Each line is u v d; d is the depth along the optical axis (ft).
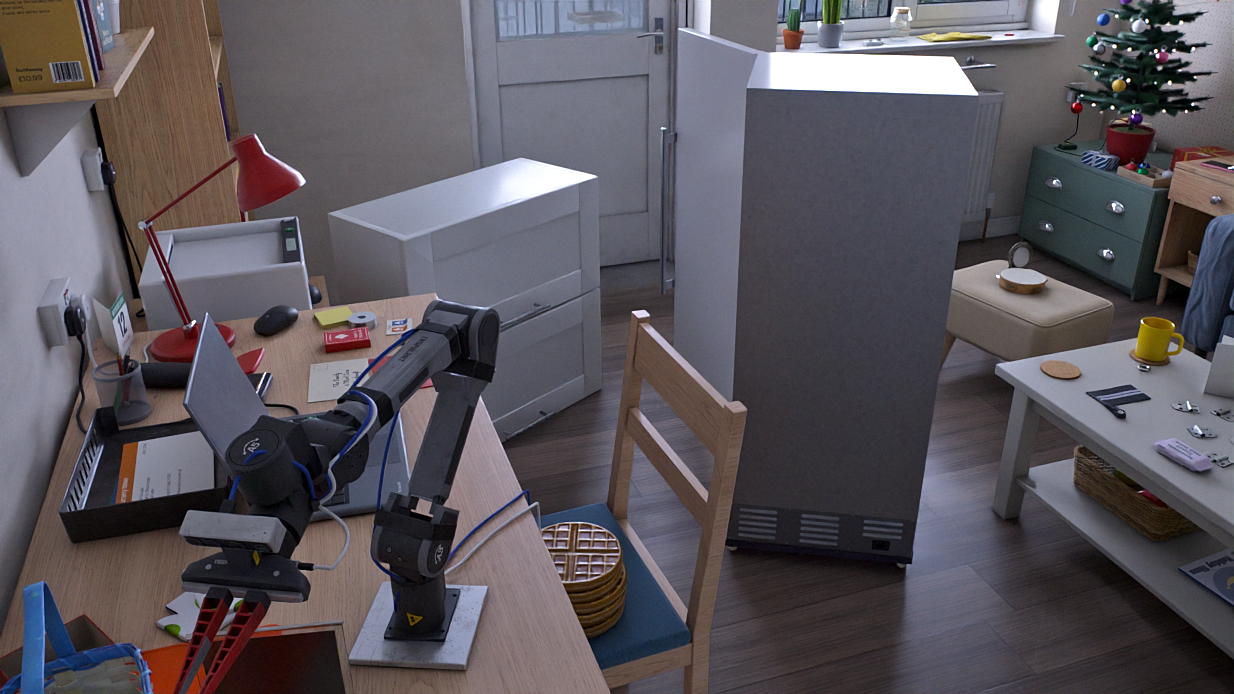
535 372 10.377
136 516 4.872
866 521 8.120
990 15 14.791
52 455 5.684
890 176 6.866
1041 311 10.343
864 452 7.835
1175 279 12.879
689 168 9.633
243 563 3.038
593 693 3.953
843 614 7.888
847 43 13.935
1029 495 9.341
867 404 7.650
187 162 8.643
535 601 4.452
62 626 3.532
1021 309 10.408
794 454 7.957
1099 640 7.584
